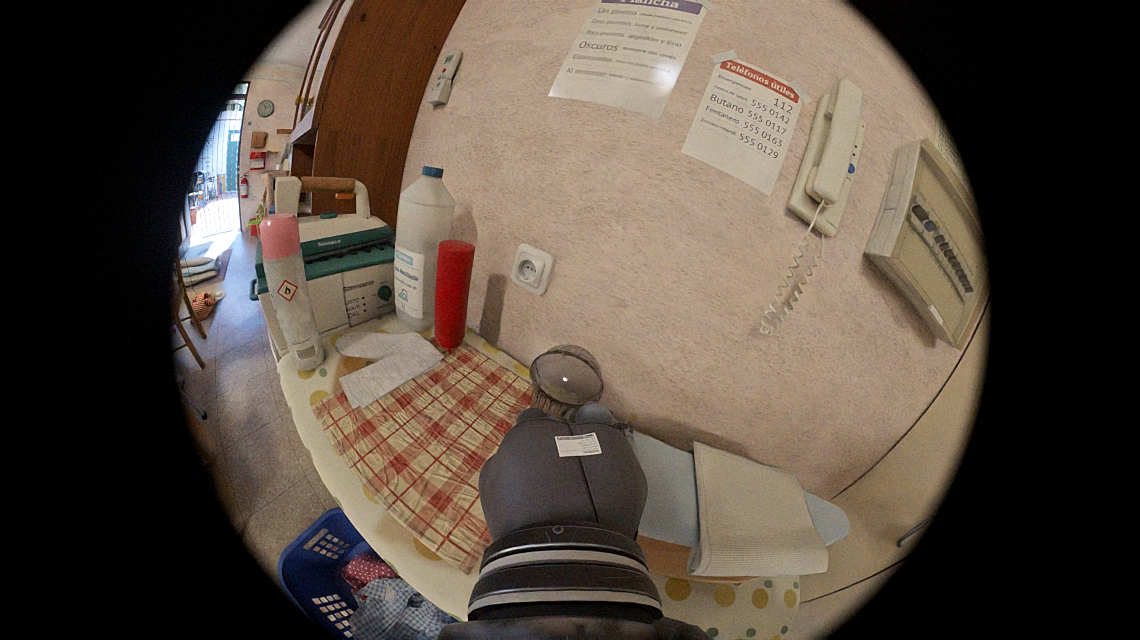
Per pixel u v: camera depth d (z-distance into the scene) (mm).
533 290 425
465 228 456
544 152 344
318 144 235
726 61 185
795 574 77
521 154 359
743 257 284
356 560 273
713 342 337
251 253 993
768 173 229
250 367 490
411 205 287
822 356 262
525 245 404
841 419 260
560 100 301
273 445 374
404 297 360
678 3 157
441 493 185
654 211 314
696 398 376
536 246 405
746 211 262
